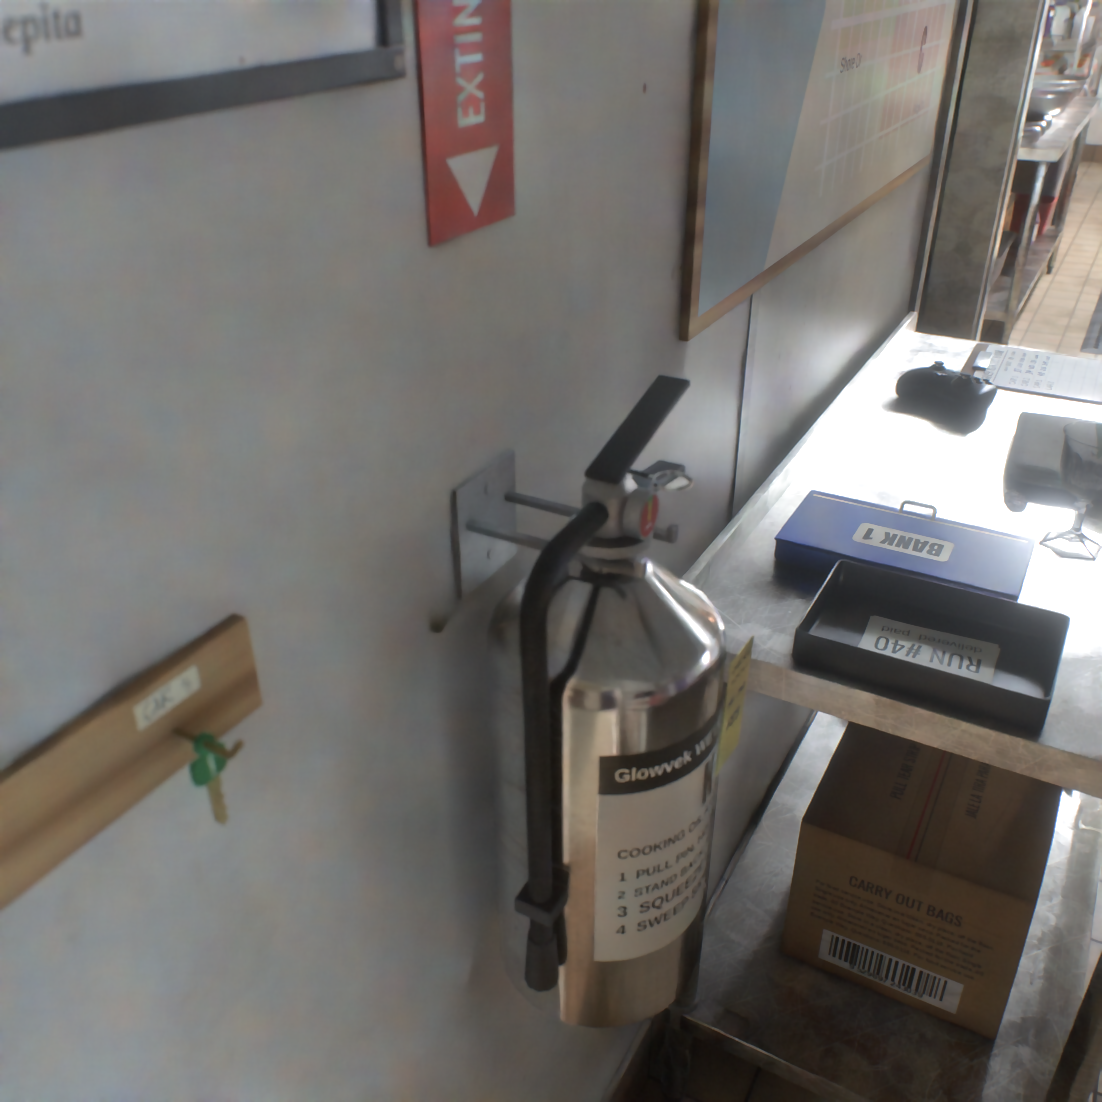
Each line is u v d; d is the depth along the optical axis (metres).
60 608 0.462
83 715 0.484
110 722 0.488
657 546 1.129
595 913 0.792
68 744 0.469
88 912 0.522
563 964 0.831
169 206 0.461
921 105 1.691
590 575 0.722
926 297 3.022
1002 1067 1.403
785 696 1.113
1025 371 1.848
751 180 1.073
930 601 1.180
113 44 0.411
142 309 0.462
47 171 0.407
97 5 0.402
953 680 1.022
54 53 0.391
